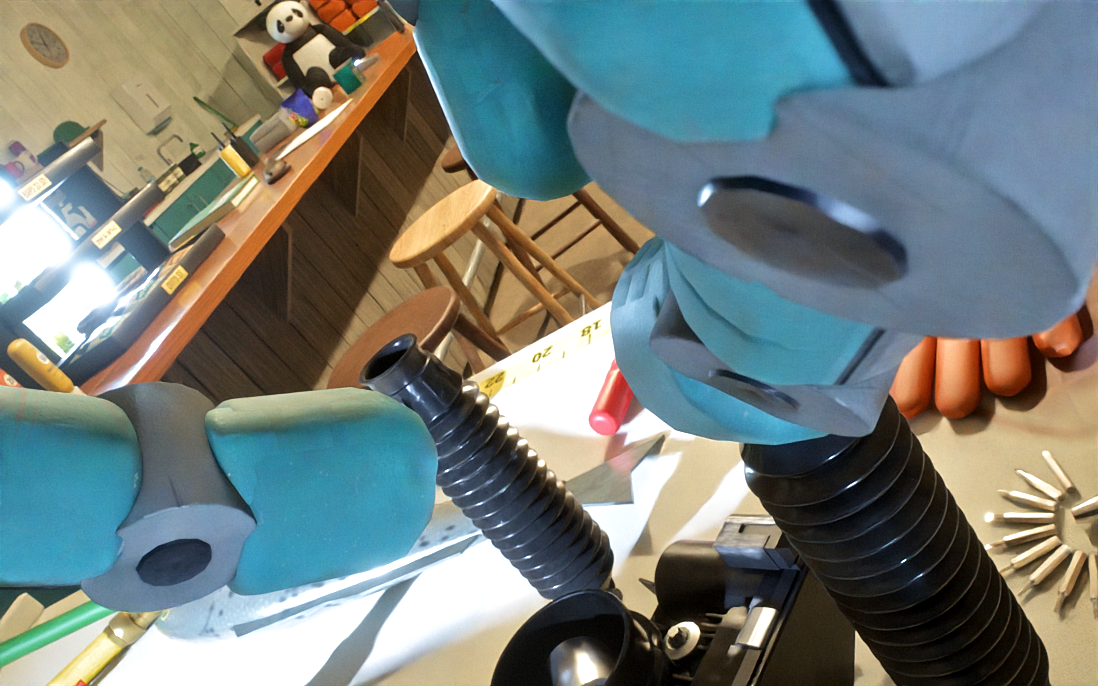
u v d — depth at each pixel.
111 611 0.898
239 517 0.110
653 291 0.090
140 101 6.420
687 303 0.066
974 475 0.437
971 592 0.283
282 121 3.640
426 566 0.605
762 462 0.263
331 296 2.897
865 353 0.060
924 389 0.485
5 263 4.653
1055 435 0.426
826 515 0.260
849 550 0.268
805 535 0.271
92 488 0.100
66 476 0.098
